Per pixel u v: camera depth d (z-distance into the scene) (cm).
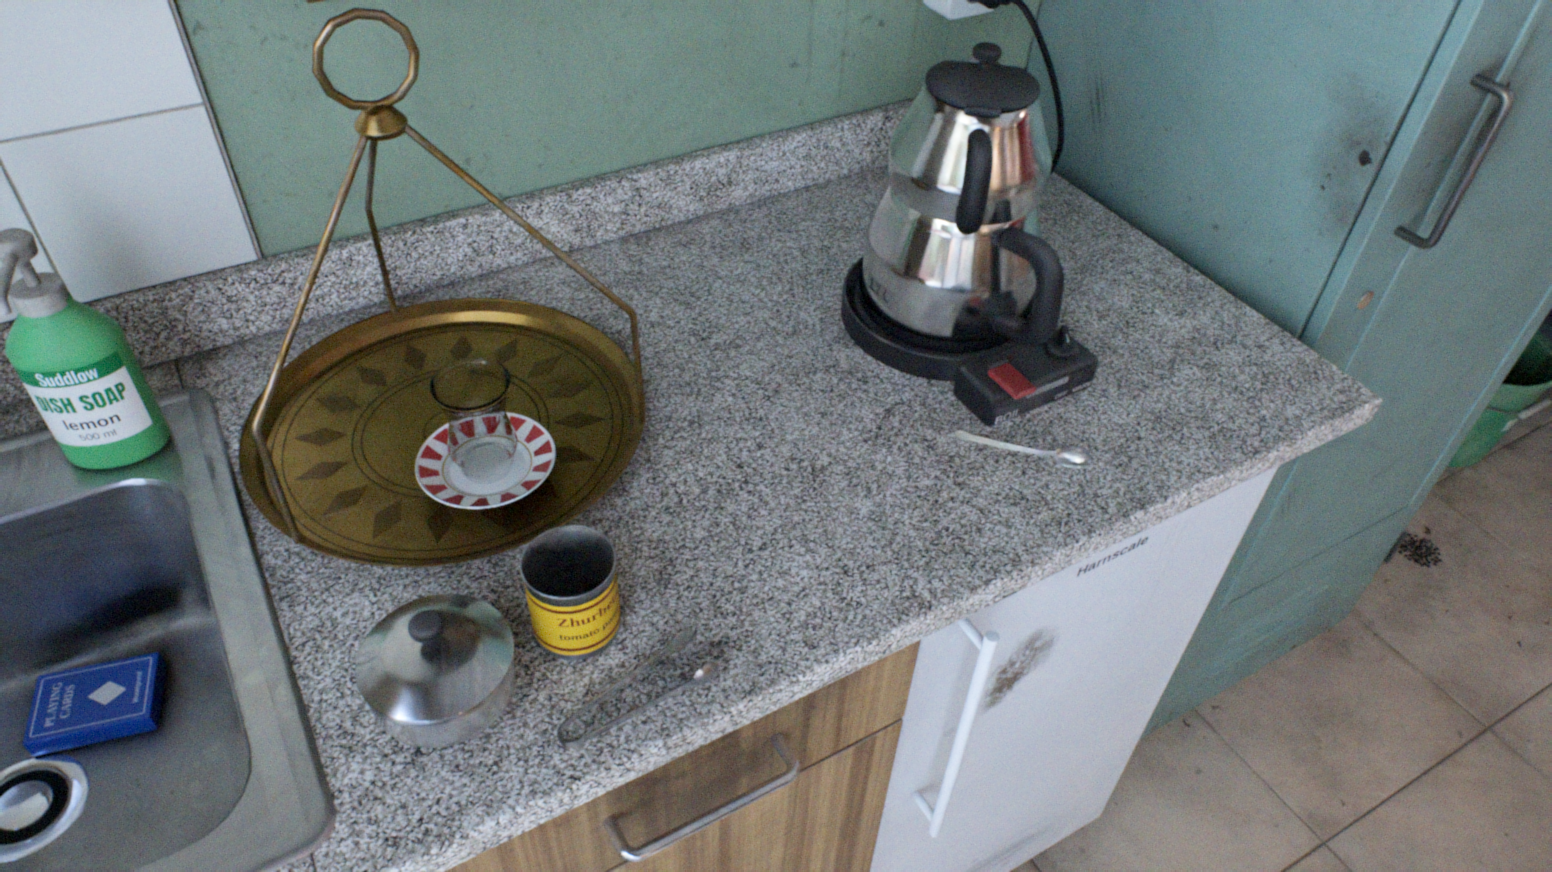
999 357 95.6
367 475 87.0
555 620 71.8
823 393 96.7
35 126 81.1
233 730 87.9
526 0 94.9
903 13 116.8
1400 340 118.8
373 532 82.6
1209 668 159.9
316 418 91.7
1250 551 136.0
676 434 92.1
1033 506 87.4
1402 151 93.9
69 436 83.4
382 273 97.0
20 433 89.4
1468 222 108.7
